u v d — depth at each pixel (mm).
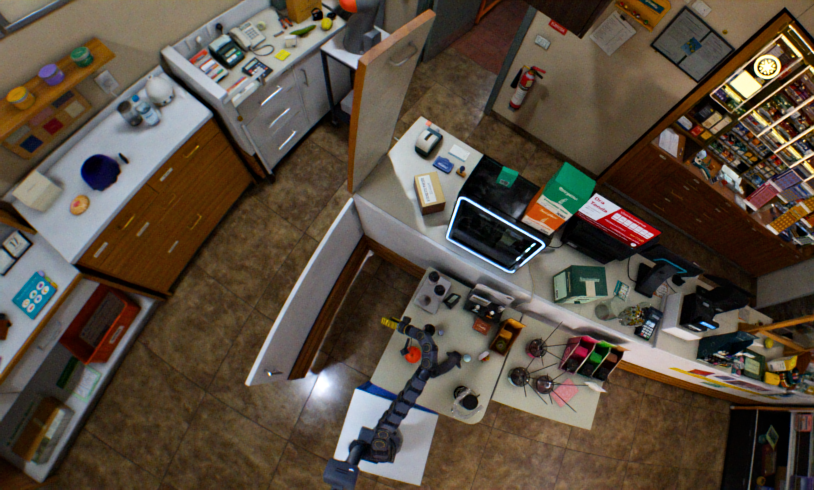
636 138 2937
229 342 1214
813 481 2118
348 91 2258
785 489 2218
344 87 2167
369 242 1780
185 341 1028
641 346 1864
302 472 1154
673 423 2733
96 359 557
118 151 657
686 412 2861
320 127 2112
